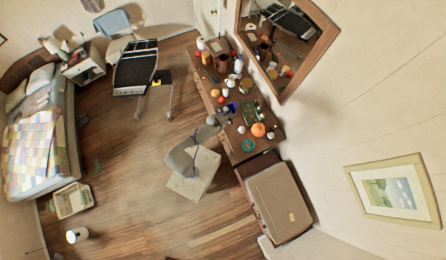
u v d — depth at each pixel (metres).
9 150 1.280
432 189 0.317
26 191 1.202
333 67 0.626
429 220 0.323
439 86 0.252
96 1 1.463
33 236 1.316
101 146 2.017
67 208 1.689
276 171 1.345
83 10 1.486
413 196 0.393
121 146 2.036
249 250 1.705
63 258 1.421
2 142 1.332
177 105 2.256
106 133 2.081
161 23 2.349
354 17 0.425
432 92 0.277
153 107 2.234
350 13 0.431
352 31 0.461
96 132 2.076
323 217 1.155
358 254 0.727
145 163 1.986
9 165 1.219
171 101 2.200
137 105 2.155
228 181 1.968
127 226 1.714
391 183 0.491
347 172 0.741
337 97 0.674
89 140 2.032
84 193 1.643
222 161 2.043
